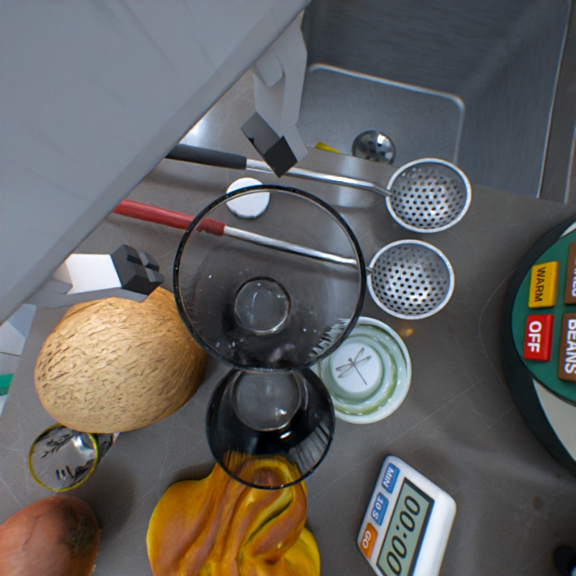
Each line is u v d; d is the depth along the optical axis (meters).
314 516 0.275
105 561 0.260
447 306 0.305
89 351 0.176
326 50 0.510
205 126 0.308
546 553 0.286
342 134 0.523
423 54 0.489
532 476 0.293
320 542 0.273
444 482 0.286
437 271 0.283
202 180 0.301
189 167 0.302
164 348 0.190
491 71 0.486
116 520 0.263
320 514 0.275
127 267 0.120
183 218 0.258
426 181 0.305
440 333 0.301
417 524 0.223
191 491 0.246
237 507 0.234
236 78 0.070
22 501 0.260
